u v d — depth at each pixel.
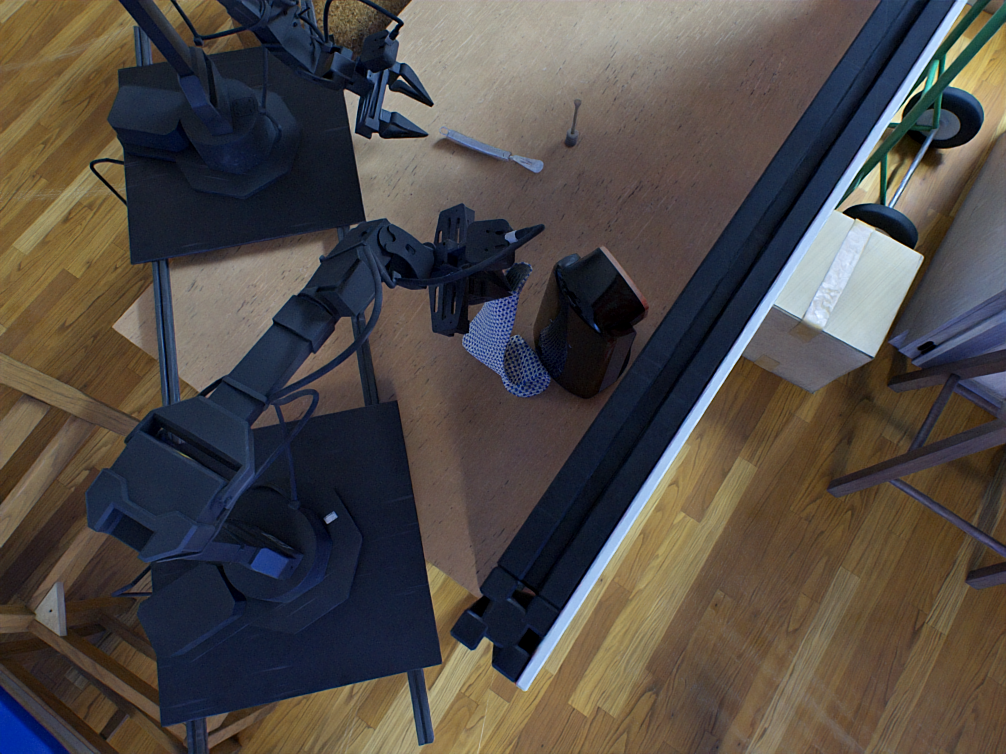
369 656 0.956
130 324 1.119
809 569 1.737
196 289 1.137
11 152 2.062
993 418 1.848
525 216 1.177
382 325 1.121
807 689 1.660
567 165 1.205
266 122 1.137
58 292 1.937
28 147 2.067
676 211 1.181
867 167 1.757
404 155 1.209
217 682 0.946
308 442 1.040
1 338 1.898
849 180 0.415
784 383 1.873
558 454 1.063
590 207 1.183
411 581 0.984
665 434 0.371
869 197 2.033
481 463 1.059
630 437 0.379
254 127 1.105
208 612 0.920
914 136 2.060
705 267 0.398
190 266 1.148
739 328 0.388
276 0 0.954
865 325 1.582
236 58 1.233
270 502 0.933
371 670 0.951
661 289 1.141
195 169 1.159
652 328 1.121
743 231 0.405
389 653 0.957
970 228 1.833
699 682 1.663
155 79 1.219
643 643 1.687
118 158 2.058
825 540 1.757
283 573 0.846
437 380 1.095
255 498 1.007
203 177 1.155
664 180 1.198
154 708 1.249
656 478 0.364
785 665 1.674
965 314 1.535
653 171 1.203
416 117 1.231
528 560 0.352
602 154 1.212
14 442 1.084
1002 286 1.428
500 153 1.188
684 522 1.768
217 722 1.265
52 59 2.155
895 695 1.657
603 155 1.211
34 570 1.728
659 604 1.712
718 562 1.741
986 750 1.625
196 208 1.149
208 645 0.951
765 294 0.394
